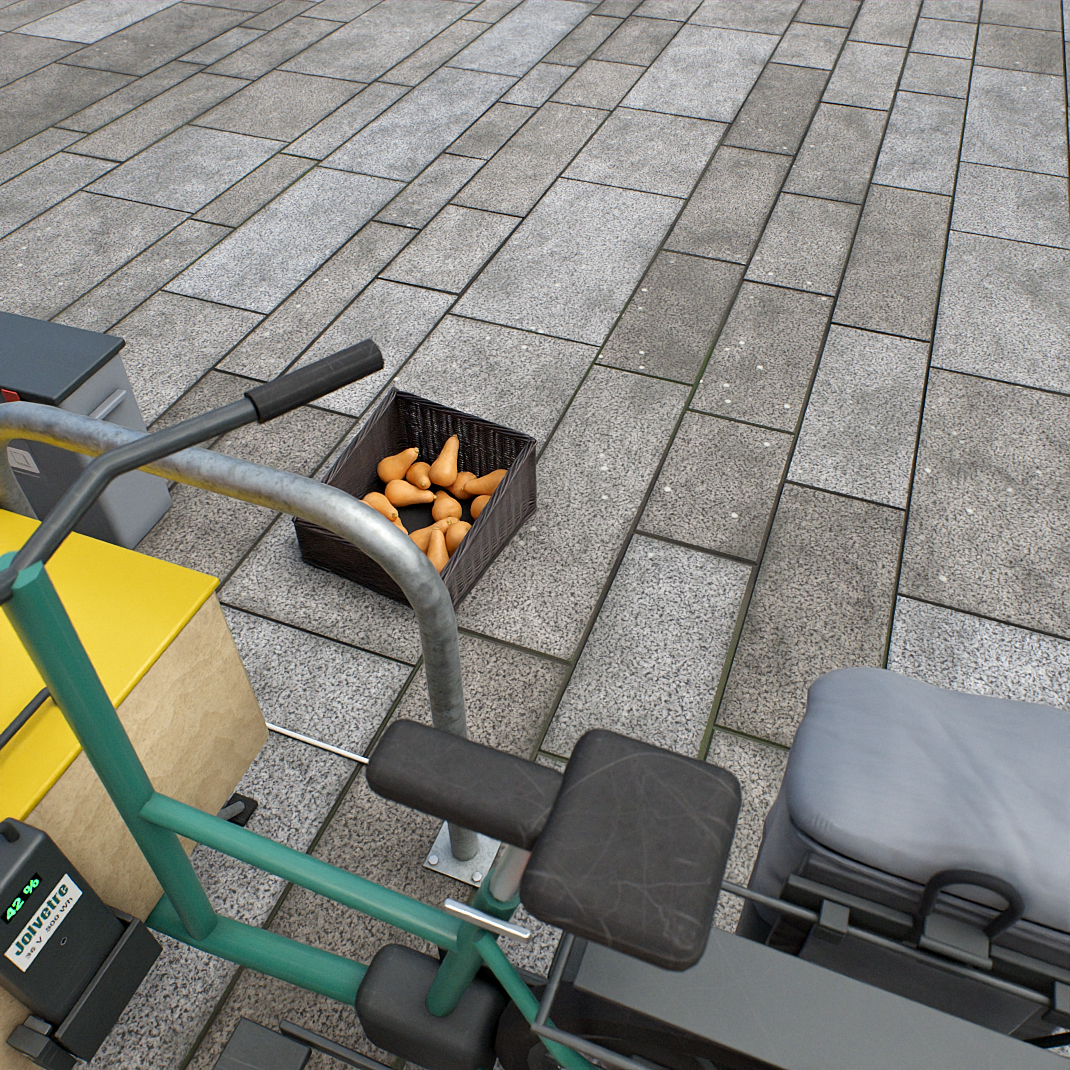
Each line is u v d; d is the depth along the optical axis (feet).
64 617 2.513
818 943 2.900
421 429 7.251
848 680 2.944
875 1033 2.432
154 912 4.248
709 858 2.038
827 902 2.646
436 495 7.118
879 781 2.648
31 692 3.603
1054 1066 2.379
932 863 2.518
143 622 3.849
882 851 2.558
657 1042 2.798
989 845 2.476
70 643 2.561
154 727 3.859
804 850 2.695
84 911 3.413
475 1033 3.555
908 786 2.617
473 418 6.883
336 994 3.883
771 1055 2.395
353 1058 3.647
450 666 3.910
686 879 1.999
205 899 3.999
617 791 2.144
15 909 3.052
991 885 2.375
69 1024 3.449
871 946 2.792
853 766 2.708
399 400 7.166
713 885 2.013
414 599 3.605
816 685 2.993
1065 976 2.495
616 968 2.545
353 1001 3.851
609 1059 2.388
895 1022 2.451
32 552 2.374
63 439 3.746
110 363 6.193
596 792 2.142
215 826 3.195
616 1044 3.720
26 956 3.168
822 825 2.617
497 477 6.914
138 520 6.895
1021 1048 2.408
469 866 5.205
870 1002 2.486
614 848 2.047
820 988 2.510
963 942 2.511
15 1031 3.460
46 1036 3.519
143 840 3.394
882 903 2.635
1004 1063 2.384
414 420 7.267
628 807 2.116
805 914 2.650
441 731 2.291
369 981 3.689
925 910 2.546
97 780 3.594
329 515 3.451
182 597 3.944
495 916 2.627
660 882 1.994
